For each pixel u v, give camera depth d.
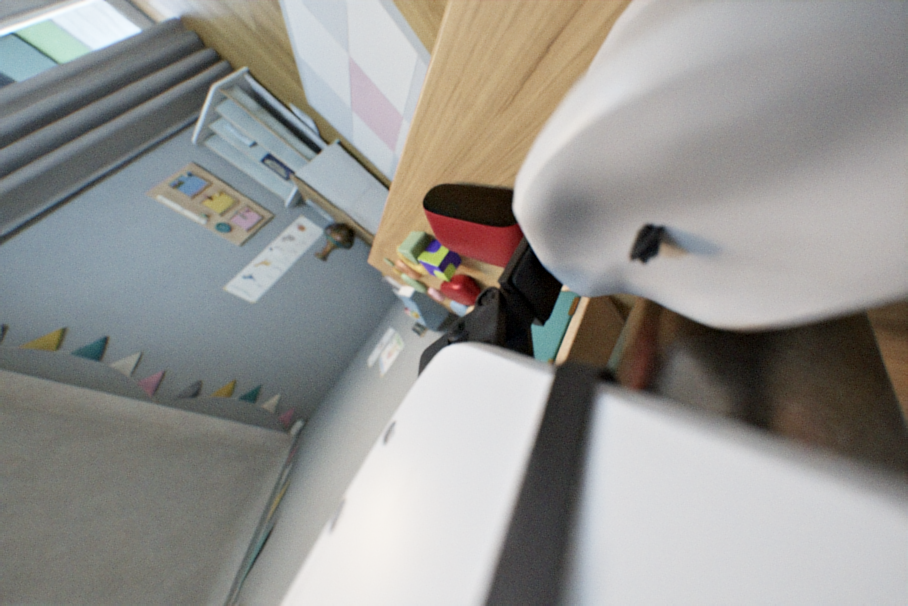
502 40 0.076
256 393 1.552
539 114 0.089
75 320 1.156
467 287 0.307
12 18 1.141
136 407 1.263
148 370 1.292
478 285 0.339
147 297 1.285
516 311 0.073
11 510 0.771
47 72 1.003
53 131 1.017
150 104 1.167
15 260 1.063
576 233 0.055
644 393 0.064
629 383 0.069
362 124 1.168
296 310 1.680
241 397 1.511
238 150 1.440
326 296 1.788
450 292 0.338
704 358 0.059
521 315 0.074
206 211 1.398
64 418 1.078
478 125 0.108
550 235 0.057
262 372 1.576
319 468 0.915
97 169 1.154
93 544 0.801
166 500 1.015
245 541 1.007
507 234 0.122
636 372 0.070
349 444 0.836
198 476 1.169
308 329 1.724
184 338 1.368
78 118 1.052
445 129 0.120
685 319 0.068
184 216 1.359
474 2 0.071
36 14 1.181
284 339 1.642
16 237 1.063
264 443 1.553
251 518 1.113
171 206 1.316
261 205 1.557
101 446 1.060
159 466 1.115
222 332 1.460
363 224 1.525
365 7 0.677
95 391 1.191
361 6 0.681
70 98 1.043
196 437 1.345
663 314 0.075
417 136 0.136
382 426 0.725
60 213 1.126
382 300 2.039
